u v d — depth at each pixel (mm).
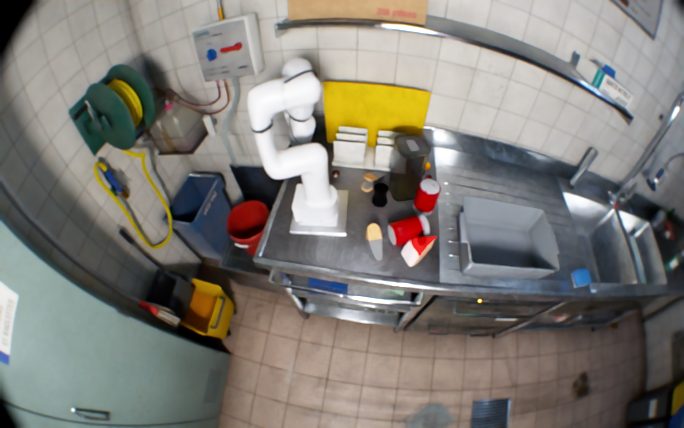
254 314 1569
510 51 475
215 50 740
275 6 668
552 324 1317
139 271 1088
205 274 1703
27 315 172
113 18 453
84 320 389
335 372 1391
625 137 732
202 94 1019
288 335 1507
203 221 1308
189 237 1427
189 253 1586
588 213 1082
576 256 824
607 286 734
